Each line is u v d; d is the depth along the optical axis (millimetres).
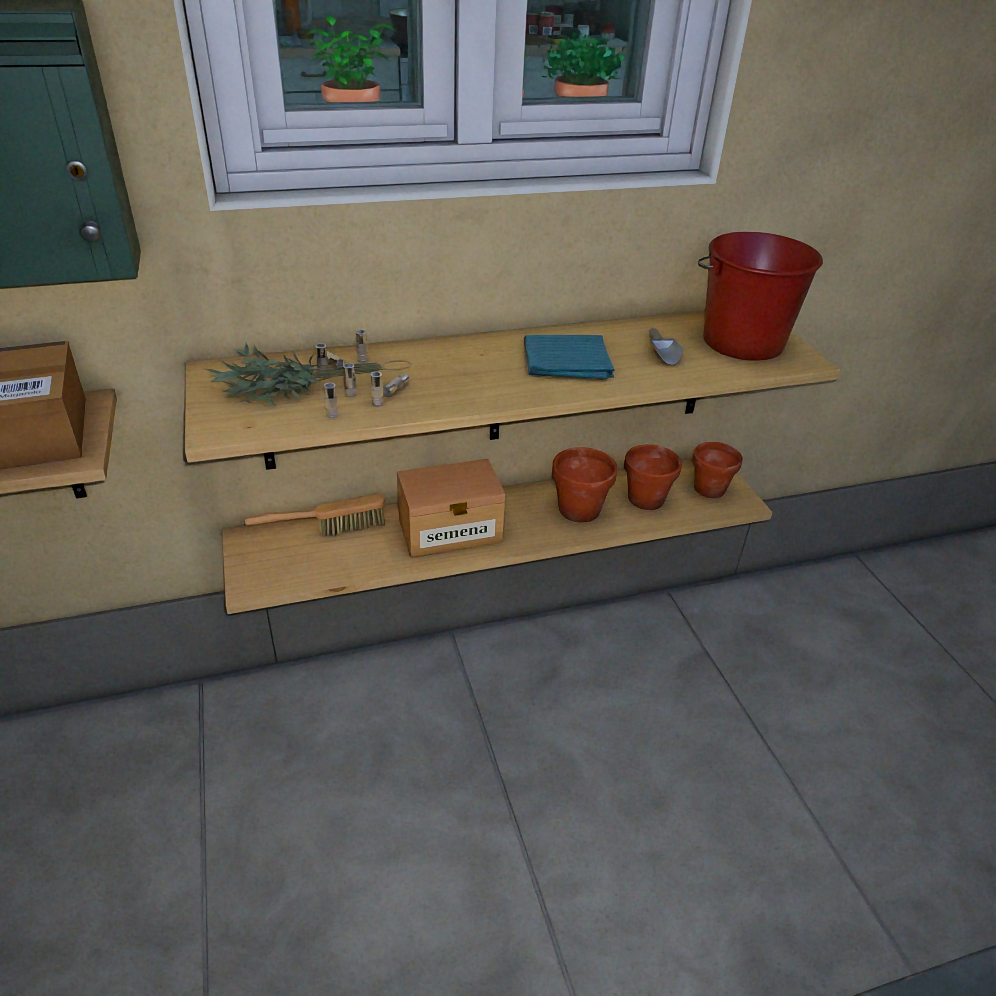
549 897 1580
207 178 1319
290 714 1892
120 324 1417
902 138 1648
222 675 1977
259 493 1709
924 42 1538
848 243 1765
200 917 1524
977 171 1751
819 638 2152
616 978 1470
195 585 1805
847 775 1825
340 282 1487
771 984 1472
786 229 1698
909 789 1803
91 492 1594
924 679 2056
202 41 1246
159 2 1162
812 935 1544
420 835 1670
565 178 1535
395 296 1534
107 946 1477
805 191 1656
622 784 1783
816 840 1698
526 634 2121
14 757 1773
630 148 1555
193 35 1238
